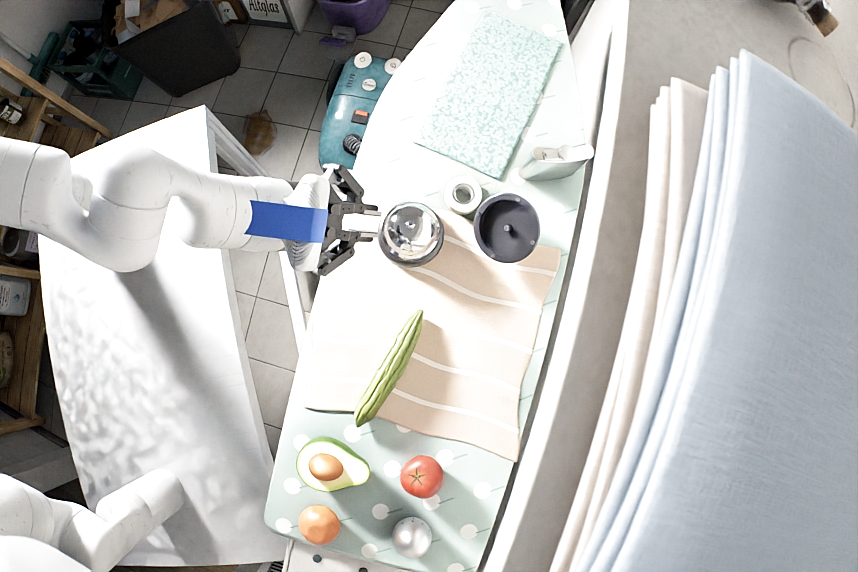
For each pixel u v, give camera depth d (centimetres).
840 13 18.0
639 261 15.7
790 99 11.9
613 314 16.7
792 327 11.3
